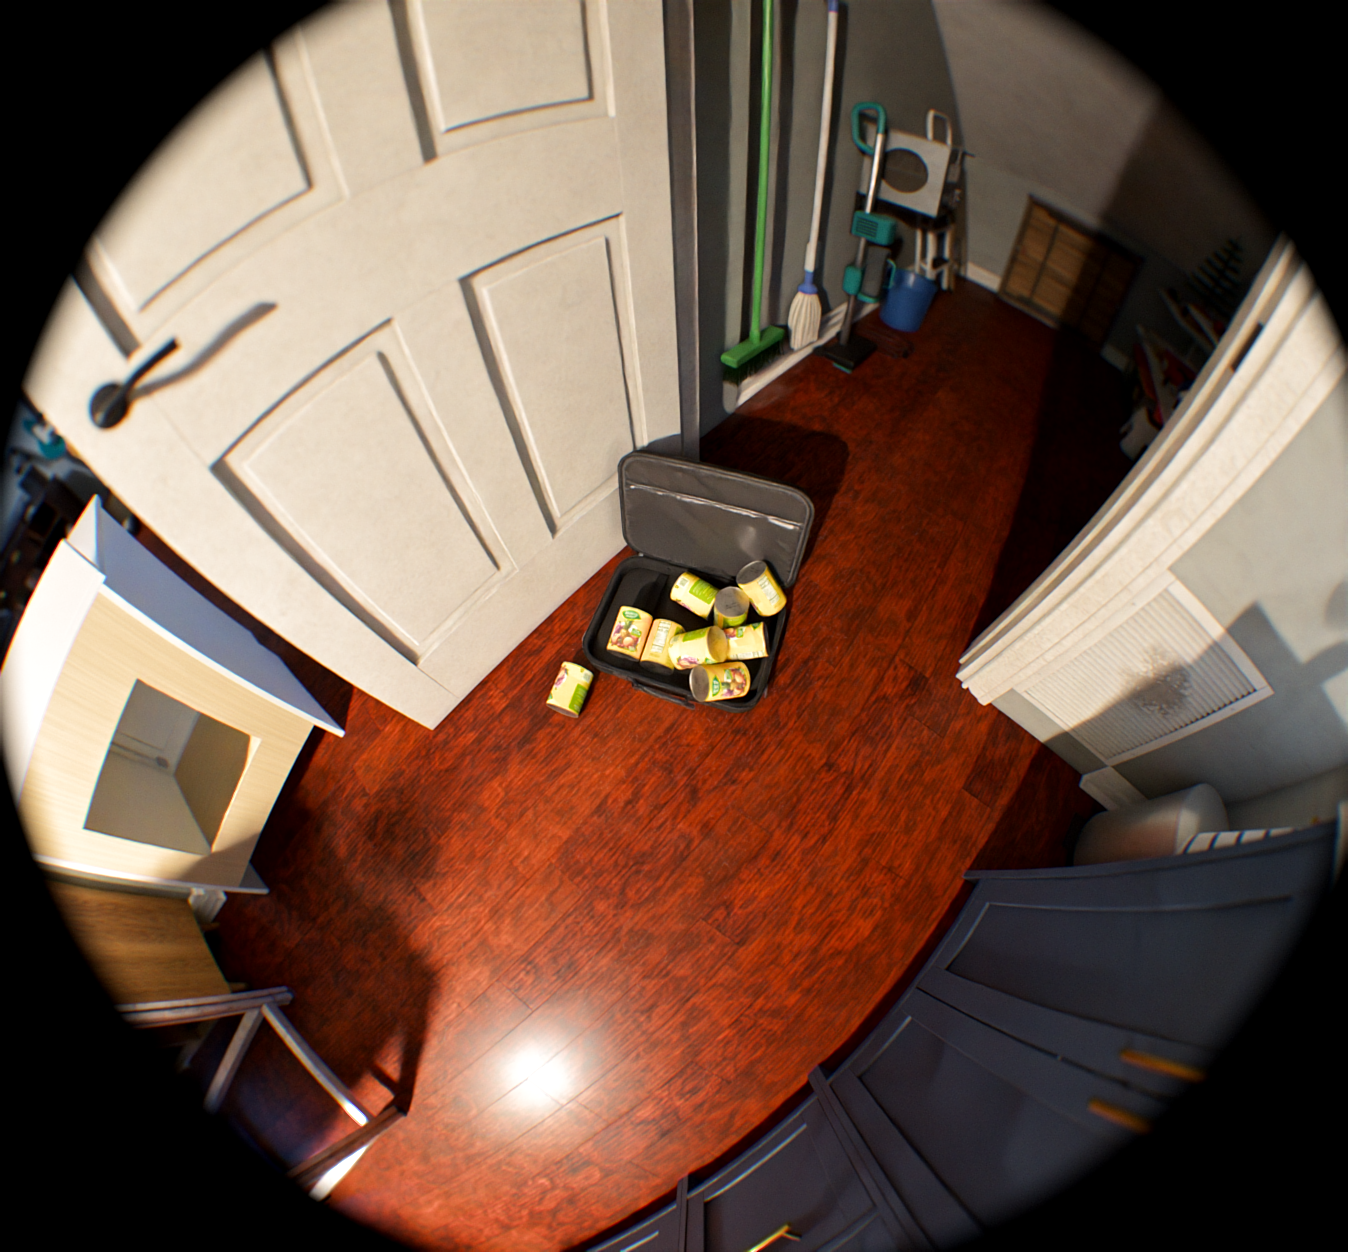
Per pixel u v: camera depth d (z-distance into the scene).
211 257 0.195
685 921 0.832
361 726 1.027
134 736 0.629
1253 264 0.599
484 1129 0.518
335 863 0.843
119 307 0.132
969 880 0.819
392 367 0.491
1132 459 1.524
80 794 0.256
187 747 0.814
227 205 0.168
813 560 1.240
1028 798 0.906
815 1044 0.670
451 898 0.836
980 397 1.637
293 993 0.619
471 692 1.079
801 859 0.890
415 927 0.790
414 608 0.785
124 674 0.375
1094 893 0.412
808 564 1.235
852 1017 0.697
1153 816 0.581
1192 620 0.465
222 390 0.297
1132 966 0.252
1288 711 0.322
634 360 0.858
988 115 1.138
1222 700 0.465
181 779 0.762
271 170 0.180
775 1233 0.199
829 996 0.730
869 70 0.743
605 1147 0.524
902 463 1.419
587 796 0.965
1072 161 1.074
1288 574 0.268
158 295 0.167
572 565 1.120
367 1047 0.592
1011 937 0.526
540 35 0.241
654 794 0.968
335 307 0.360
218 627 0.775
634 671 1.086
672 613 1.155
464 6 0.154
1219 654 0.435
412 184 0.319
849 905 0.833
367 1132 0.361
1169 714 0.594
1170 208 0.817
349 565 0.611
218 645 0.678
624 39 0.299
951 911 0.798
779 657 1.113
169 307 0.187
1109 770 0.806
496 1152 0.480
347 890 0.812
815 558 1.243
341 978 0.685
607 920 0.832
